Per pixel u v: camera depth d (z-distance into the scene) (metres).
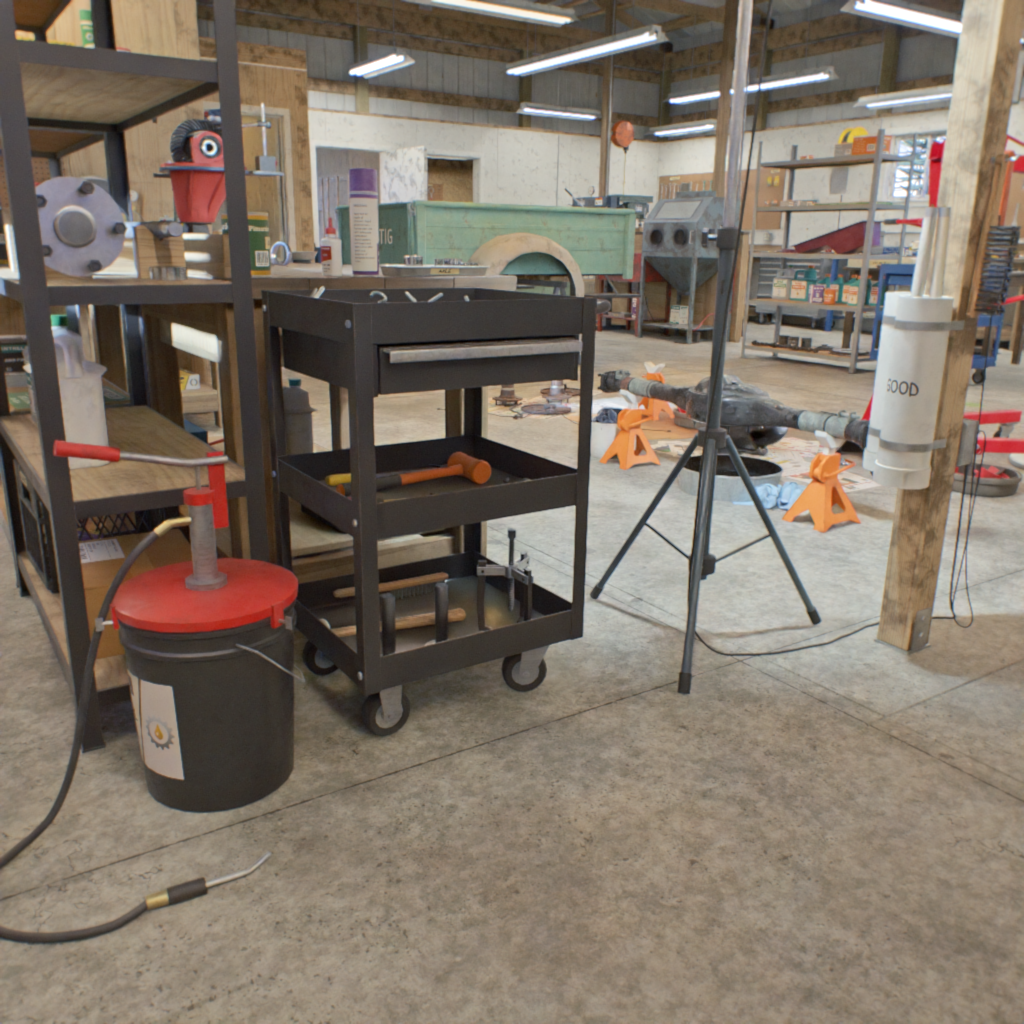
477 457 2.272
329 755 1.788
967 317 2.069
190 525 1.574
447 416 2.488
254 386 1.793
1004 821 1.613
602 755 1.803
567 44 12.506
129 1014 1.184
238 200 1.692
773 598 2.625
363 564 1.668
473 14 11.650
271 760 1.637
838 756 1.812
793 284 8.034
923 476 2.099
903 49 10.521
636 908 1.388
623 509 3.488
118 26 4.671
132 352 2.589
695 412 3.608
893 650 2.296
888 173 10.789
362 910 1.375
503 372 1.735
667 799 1.662
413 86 11.618
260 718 1.591
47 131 2.615
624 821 1.597
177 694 1.523
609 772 1.745
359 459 1.612
